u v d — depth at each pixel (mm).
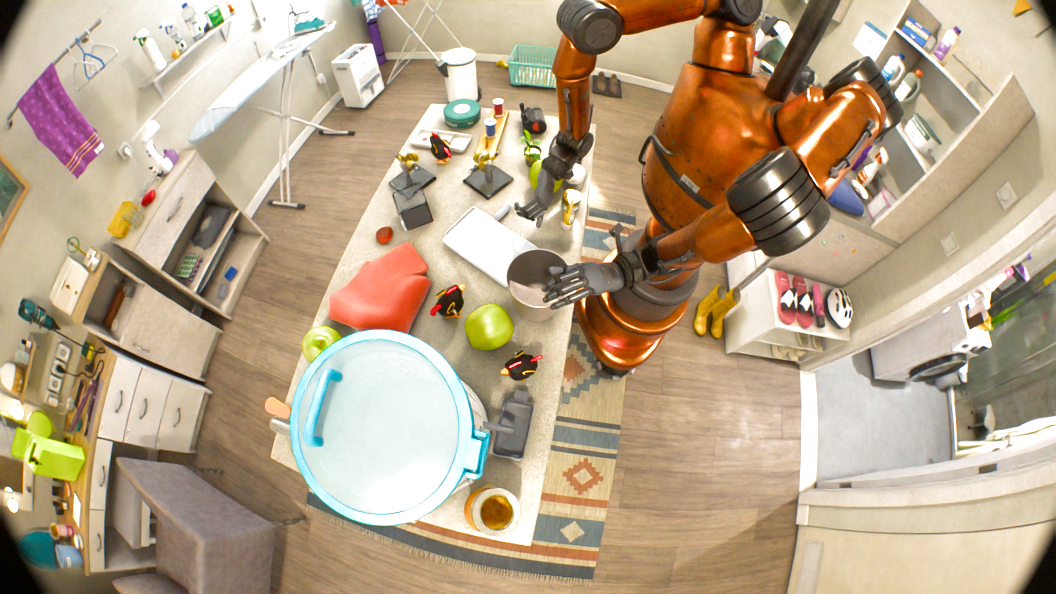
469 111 1015
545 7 2342
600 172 2225
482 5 2388
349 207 2002
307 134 2333
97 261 658
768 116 459
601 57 2696
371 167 2173
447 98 2579
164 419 977
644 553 1198
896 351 1416
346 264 786
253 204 1940
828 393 1554
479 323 642
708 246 372
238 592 576
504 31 2612
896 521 618
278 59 1369
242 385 1424
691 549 1195
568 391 1554
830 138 256
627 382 1588
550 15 2406
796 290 1252
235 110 1188
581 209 896
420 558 1151
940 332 1058
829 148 255
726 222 334
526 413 650
